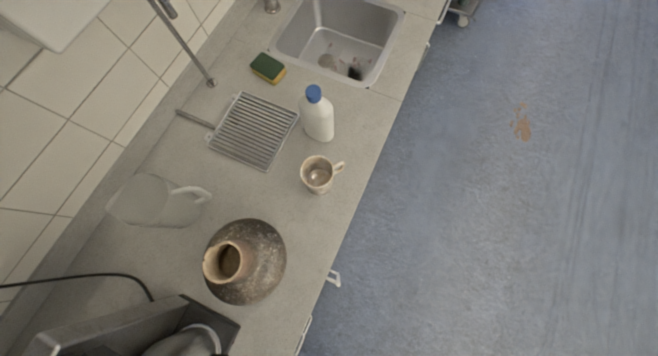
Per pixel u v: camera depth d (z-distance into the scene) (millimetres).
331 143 695
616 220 1506
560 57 1853
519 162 1620
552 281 1413
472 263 1446
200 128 714
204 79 762
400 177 1602
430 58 1866
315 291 586
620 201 1538
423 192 1571
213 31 738
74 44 461
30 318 574
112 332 370
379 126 708
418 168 1618
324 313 1382
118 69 546
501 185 1578
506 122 1704
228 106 733
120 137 611
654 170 1593
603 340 1327
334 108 726
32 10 258
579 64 1832
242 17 815
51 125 478
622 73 1805
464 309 1378
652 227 1491
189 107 734
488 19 1966
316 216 637
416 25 811
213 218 639
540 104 1741
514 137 1671
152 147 695
